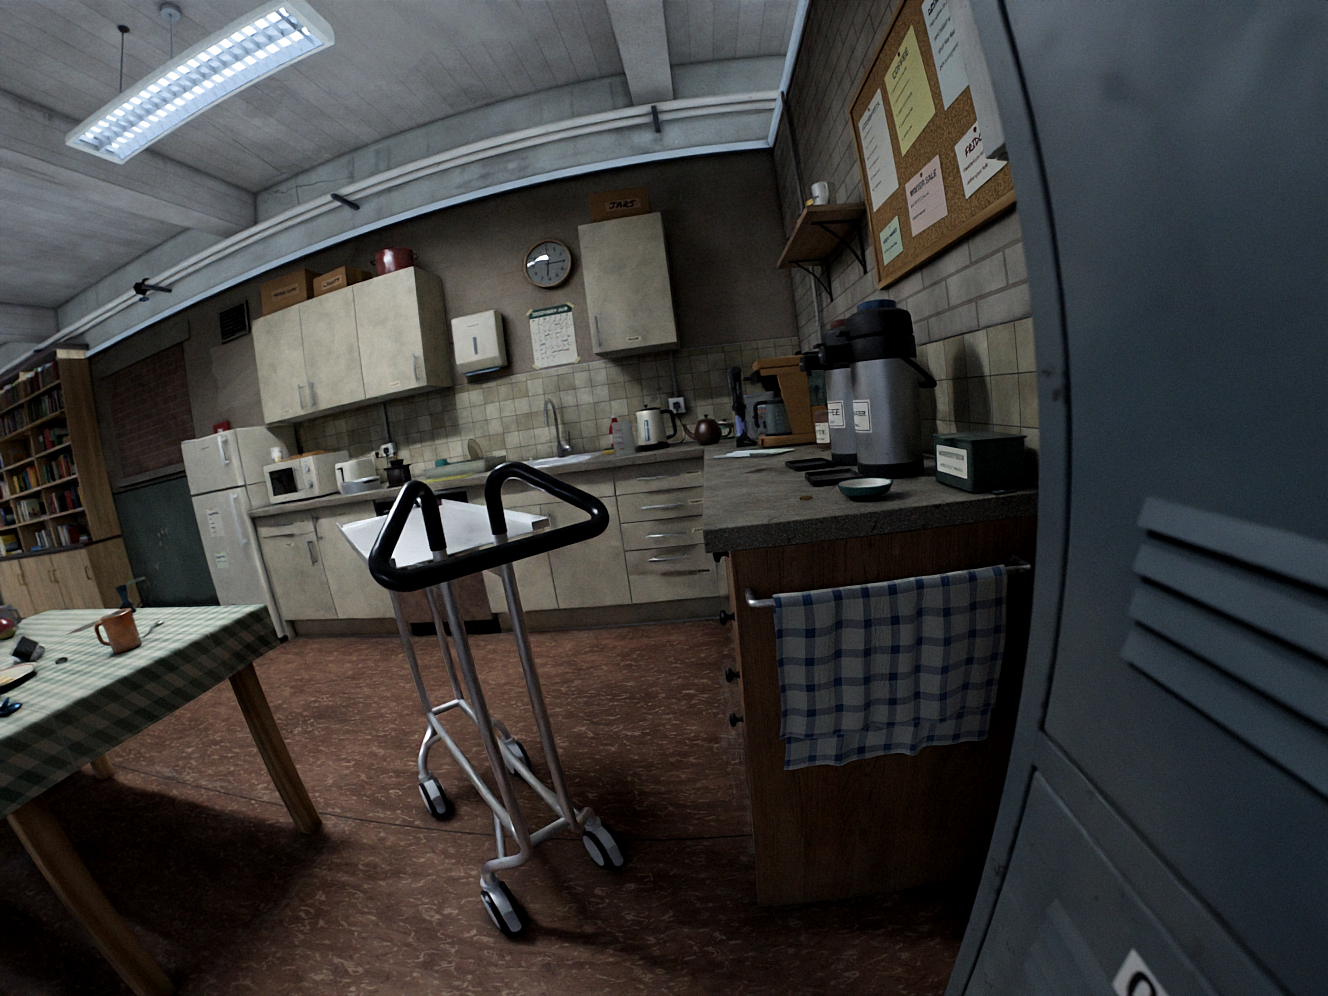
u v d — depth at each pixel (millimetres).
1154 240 104
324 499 2569
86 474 3177
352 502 2590
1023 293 737
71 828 1052
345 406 2865
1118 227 117
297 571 2717
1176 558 114
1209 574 102
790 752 799
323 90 2038
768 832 896
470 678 821
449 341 2945
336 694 2109
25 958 610
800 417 1900
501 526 847
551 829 946
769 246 2702
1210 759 97
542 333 2896
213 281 2959
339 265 2885
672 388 2905
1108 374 137
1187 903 95
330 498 2569
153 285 2871
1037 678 194
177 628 1011
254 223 2832
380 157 2715
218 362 3088
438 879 1074
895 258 1233
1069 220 138
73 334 3023
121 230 2509
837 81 1338
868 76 1079
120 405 3237
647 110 2387
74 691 654
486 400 2996
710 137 2585
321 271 2900
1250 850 79
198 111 1344
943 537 753
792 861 910
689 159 2624
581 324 2873
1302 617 73
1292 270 67
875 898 909
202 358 3091
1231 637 94
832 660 735
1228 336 88
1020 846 197
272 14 1091
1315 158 55
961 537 751
